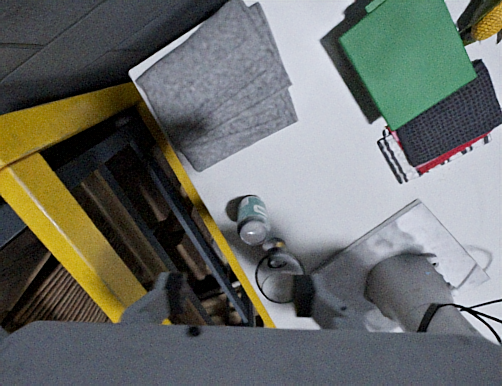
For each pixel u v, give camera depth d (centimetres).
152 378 10.6
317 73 56.4
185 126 60.1
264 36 51.7
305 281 15.9
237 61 53.9
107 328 12.7
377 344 11.2
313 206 69.1
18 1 22.3
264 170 66.2
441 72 48.5
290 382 10.1
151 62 58.2
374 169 63.8
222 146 62.9
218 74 55.1
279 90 56.2
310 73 56.5
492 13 46.1
